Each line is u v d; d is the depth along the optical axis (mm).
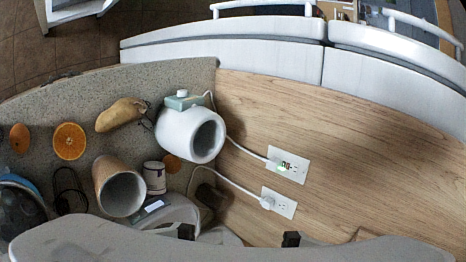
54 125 265
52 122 260
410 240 56
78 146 291
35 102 221
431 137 212
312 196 448
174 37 649
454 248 131
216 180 696
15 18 396
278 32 400
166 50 700
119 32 1012
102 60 1002
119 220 410
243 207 643
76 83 279
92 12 684
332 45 433
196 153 441
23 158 219
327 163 398
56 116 265
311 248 80
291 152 457
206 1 1400
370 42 269
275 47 418
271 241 603
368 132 314
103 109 341
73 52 831
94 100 320
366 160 331
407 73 234
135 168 441
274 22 394
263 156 519
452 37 122
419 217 246
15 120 193
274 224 569
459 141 155
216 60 552
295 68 405
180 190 583
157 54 750
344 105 336
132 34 1086
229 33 493
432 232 212
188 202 506
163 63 411
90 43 895
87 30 843
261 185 556
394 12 220
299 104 405
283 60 417
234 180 630
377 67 278
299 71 401
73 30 771
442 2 501
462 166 150
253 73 460
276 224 563
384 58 268
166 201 477
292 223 518
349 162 360
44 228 55
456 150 163
